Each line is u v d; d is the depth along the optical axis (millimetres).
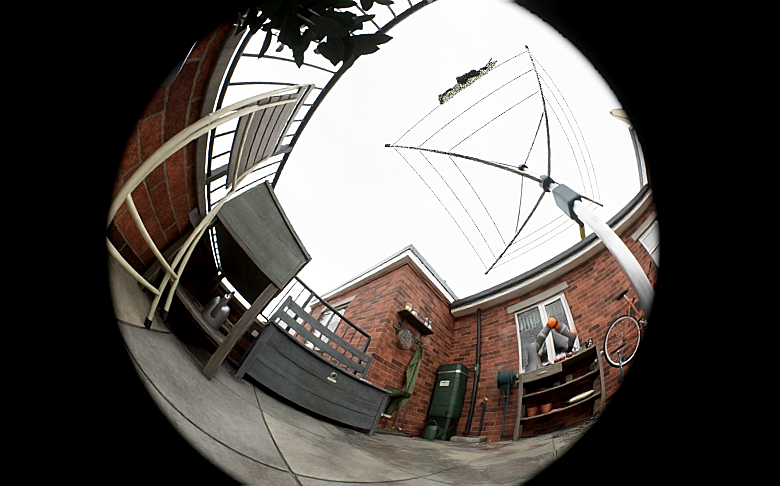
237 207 601
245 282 809
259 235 641
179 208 321
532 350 1402
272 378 728
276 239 694
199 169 307
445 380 2033
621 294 605
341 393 954
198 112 170
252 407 332
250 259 584
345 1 75
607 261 1163
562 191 382
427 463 344
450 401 1677
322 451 274
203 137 240
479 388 1817
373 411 1002
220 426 102
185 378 142
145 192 133
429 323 2604
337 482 115
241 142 335
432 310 2987
